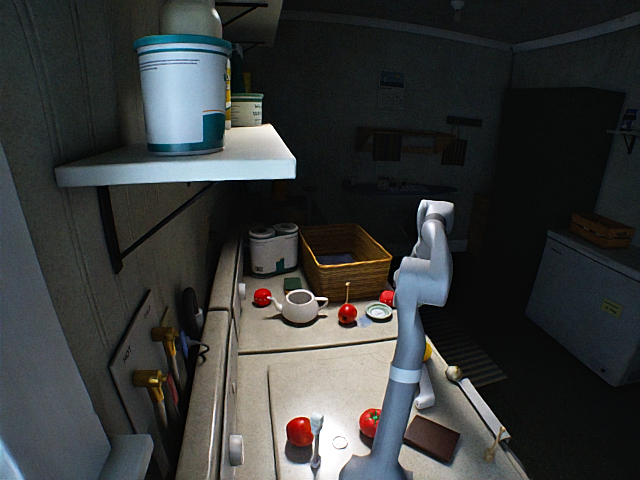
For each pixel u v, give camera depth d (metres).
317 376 0.834
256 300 1.168
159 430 0.467
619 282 1.748
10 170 0.227
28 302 0.221
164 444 0.479
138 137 0.519
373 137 3.200
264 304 1.175
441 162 3.444
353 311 1.078
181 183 0.840
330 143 3.214
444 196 3.680
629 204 2.158
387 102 3.172
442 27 2.895
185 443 0.476
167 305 0.662
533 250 2.682
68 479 0.251
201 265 1.087
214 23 0.412
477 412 0.735
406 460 0.598
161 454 0.507
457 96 3.295
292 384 0.802
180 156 0.333
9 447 0.200
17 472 0.207
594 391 1.796
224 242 1.302
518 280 2.876
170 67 0.297
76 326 0.309
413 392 0.449
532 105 2.568
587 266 1.978
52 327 0.247
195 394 0.580
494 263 3.236
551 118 2.378
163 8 0.382
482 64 3.218
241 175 0.322
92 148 0.360
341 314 1.078
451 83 3.232
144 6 0.503
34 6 0.255
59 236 0.290
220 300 0.905
